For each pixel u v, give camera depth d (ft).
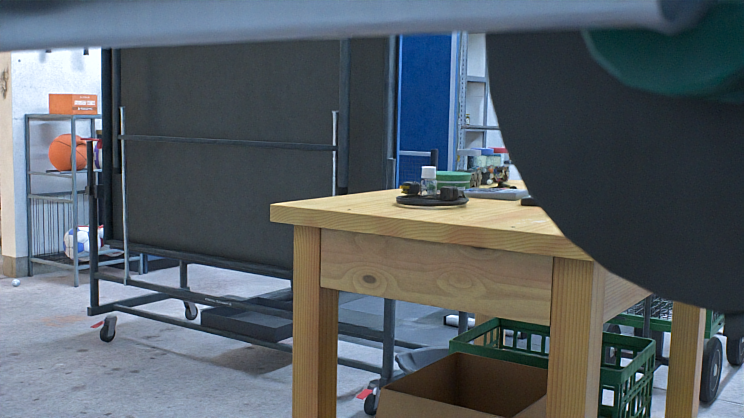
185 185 11.106
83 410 9.318
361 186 9.457
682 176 0.787
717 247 0.774
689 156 0.782
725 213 0.768
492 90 0.894
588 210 0.844
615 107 0.819
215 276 17.009
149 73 11.335
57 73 16.693
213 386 10.265
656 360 10.296
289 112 9.972
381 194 6.362
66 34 0.607
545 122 0.862
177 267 17.867
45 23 0.620
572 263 4.510
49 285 15.758
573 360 4.551
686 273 0.793
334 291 5.687
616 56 0.554
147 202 11.574
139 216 11.696
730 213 0.765
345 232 5.382
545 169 0.867
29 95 16.209
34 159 16.426
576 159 0.847
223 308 11.645
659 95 0.793
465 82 22.397
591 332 4.513
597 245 0.841
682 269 0.795
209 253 10.951
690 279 0.791
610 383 6.172
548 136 0.862
